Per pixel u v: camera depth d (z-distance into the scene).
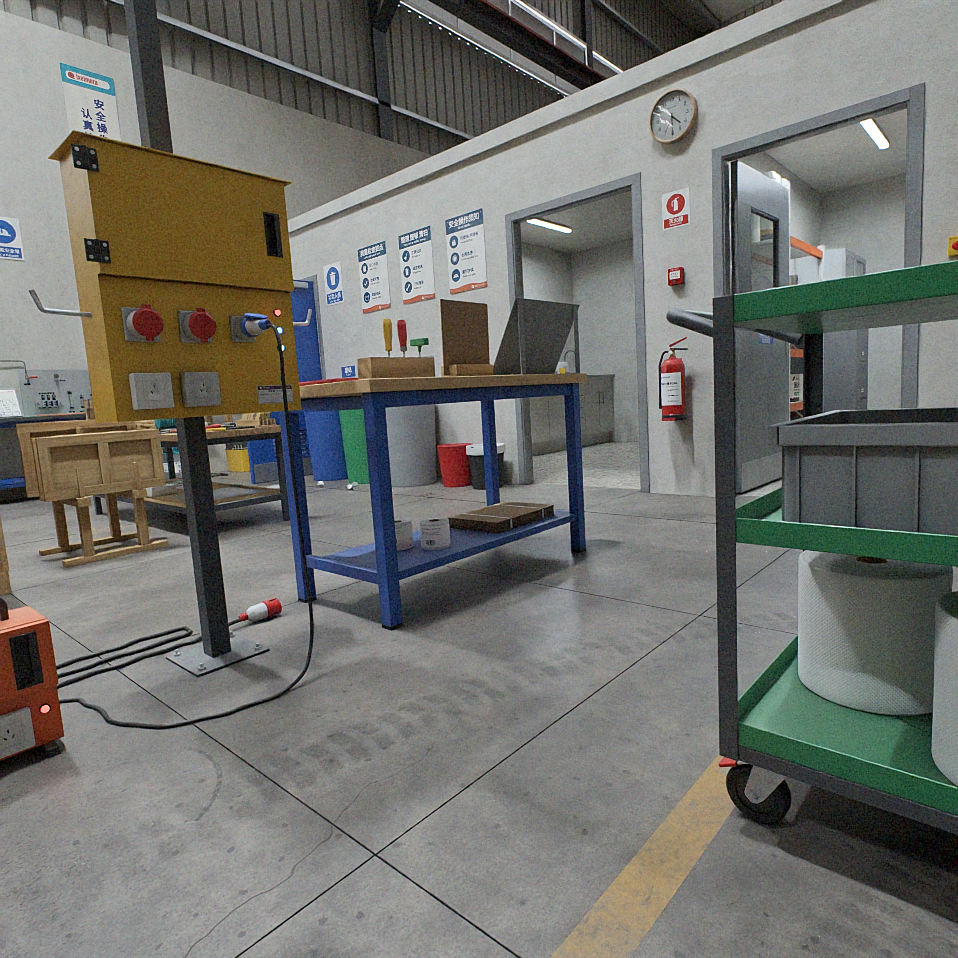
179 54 7.352
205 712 1.520
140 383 1.480
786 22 3.313
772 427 0.927
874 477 0.861
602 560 2.646
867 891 0.875
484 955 0.812
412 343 2.129
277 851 1.027
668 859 0.956
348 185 8.983
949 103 2.938
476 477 4.863
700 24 17.244
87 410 4.745
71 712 1.563
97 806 1.176
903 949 0.784
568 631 1.888
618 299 8.134
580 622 1.955
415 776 1.208
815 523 0.920
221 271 1.628
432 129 10.379
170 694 1.630
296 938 0.856
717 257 3.734
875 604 1.015
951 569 1.035
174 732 1.433
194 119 7.344
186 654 1.874
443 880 0.943
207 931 0.877
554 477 5.295
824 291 0.817
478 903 0.896
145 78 1.640
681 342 3.961
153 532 3.927
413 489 5.109
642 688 1.503
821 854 0.948
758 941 0.808
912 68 3.012
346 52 9.072
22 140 6.129
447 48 10.564
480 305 2.337
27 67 6.137
